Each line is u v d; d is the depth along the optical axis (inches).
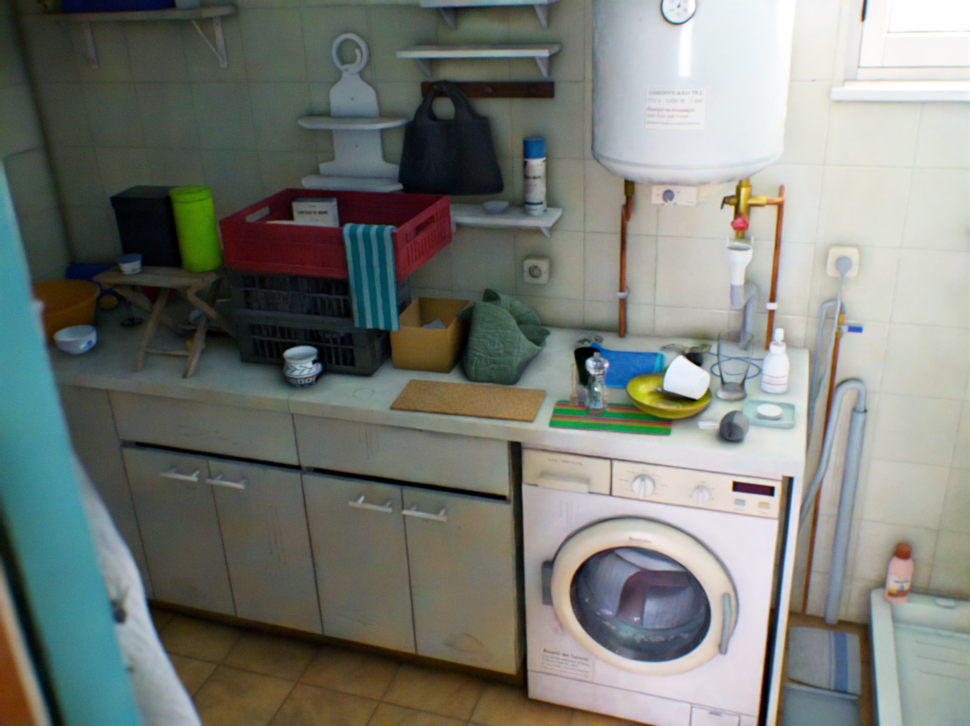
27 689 18.70
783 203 91.56
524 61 95.66
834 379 97.43
